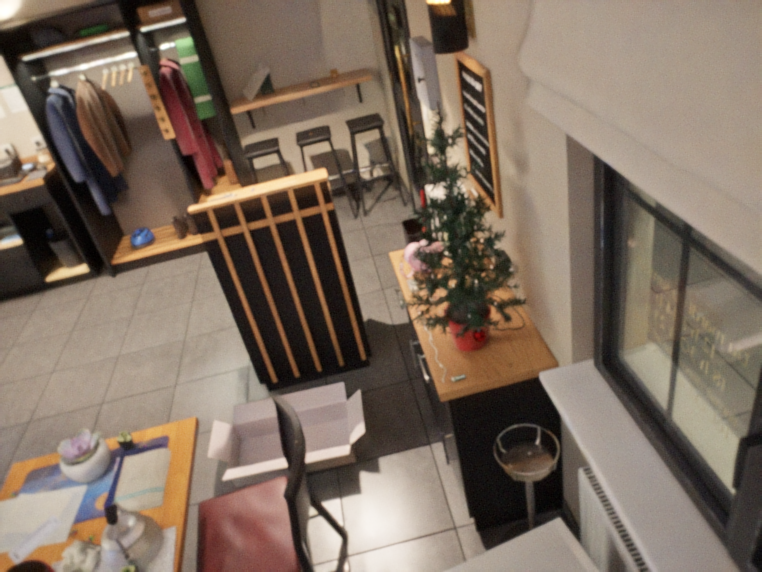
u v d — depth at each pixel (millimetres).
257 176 5359
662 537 1363
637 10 950
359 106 5181
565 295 1794
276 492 2212
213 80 4516
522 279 2227
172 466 2029
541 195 1784
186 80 4840
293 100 5067
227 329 4019
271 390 3401
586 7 1110
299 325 3183
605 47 1066
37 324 4582
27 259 4809
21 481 2105
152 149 5080
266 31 4758
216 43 4745
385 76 4732
